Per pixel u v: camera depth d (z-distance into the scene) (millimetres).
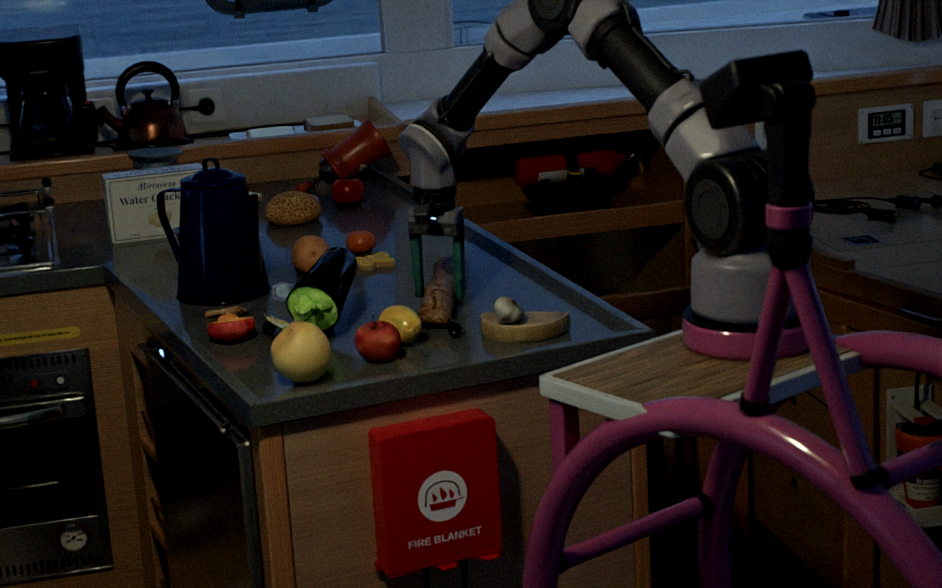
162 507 3290
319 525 2731
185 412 3010
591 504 2899
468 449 2741
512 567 2871
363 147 3955
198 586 3124
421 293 3090
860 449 2069
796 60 2052
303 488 2707
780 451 2146
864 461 2070
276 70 4455
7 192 3873
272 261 3437
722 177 2436
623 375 2441
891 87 4372
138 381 3406
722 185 2439
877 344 2454
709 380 2403
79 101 4196
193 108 4378
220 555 2944
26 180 3979
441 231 3029
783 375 2409
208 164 4054
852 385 3739
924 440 3697
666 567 4295
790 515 4109
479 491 2764
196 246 3172
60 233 3743
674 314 4137
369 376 2770
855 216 4065
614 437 2365
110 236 3641
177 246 3274
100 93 4354
